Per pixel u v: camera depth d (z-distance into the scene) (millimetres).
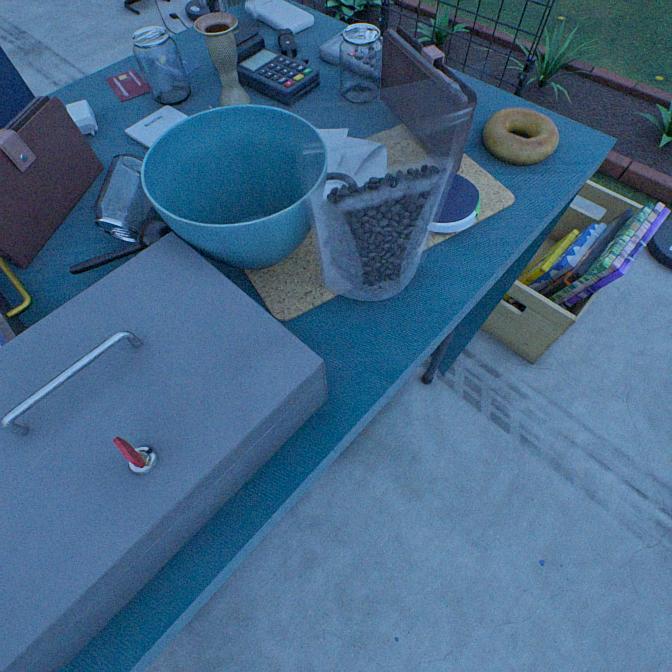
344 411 390
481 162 564
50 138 487
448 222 477
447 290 458
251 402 303
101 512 267
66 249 503
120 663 299
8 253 462
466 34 2116
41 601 243
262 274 471
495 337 1252
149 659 324
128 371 318
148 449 287
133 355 325
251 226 349
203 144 450
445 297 453
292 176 477
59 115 493
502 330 1205
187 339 331
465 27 2119
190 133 434
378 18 1537
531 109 622
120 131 620
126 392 309
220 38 554
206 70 700
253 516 346
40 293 470
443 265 476
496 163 562
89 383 314
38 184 483
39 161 479
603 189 1207
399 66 537
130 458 253
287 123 437
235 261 404
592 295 1021
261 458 352
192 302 349
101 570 251
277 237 376
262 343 328
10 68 514
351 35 571
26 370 321
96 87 682
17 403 307
